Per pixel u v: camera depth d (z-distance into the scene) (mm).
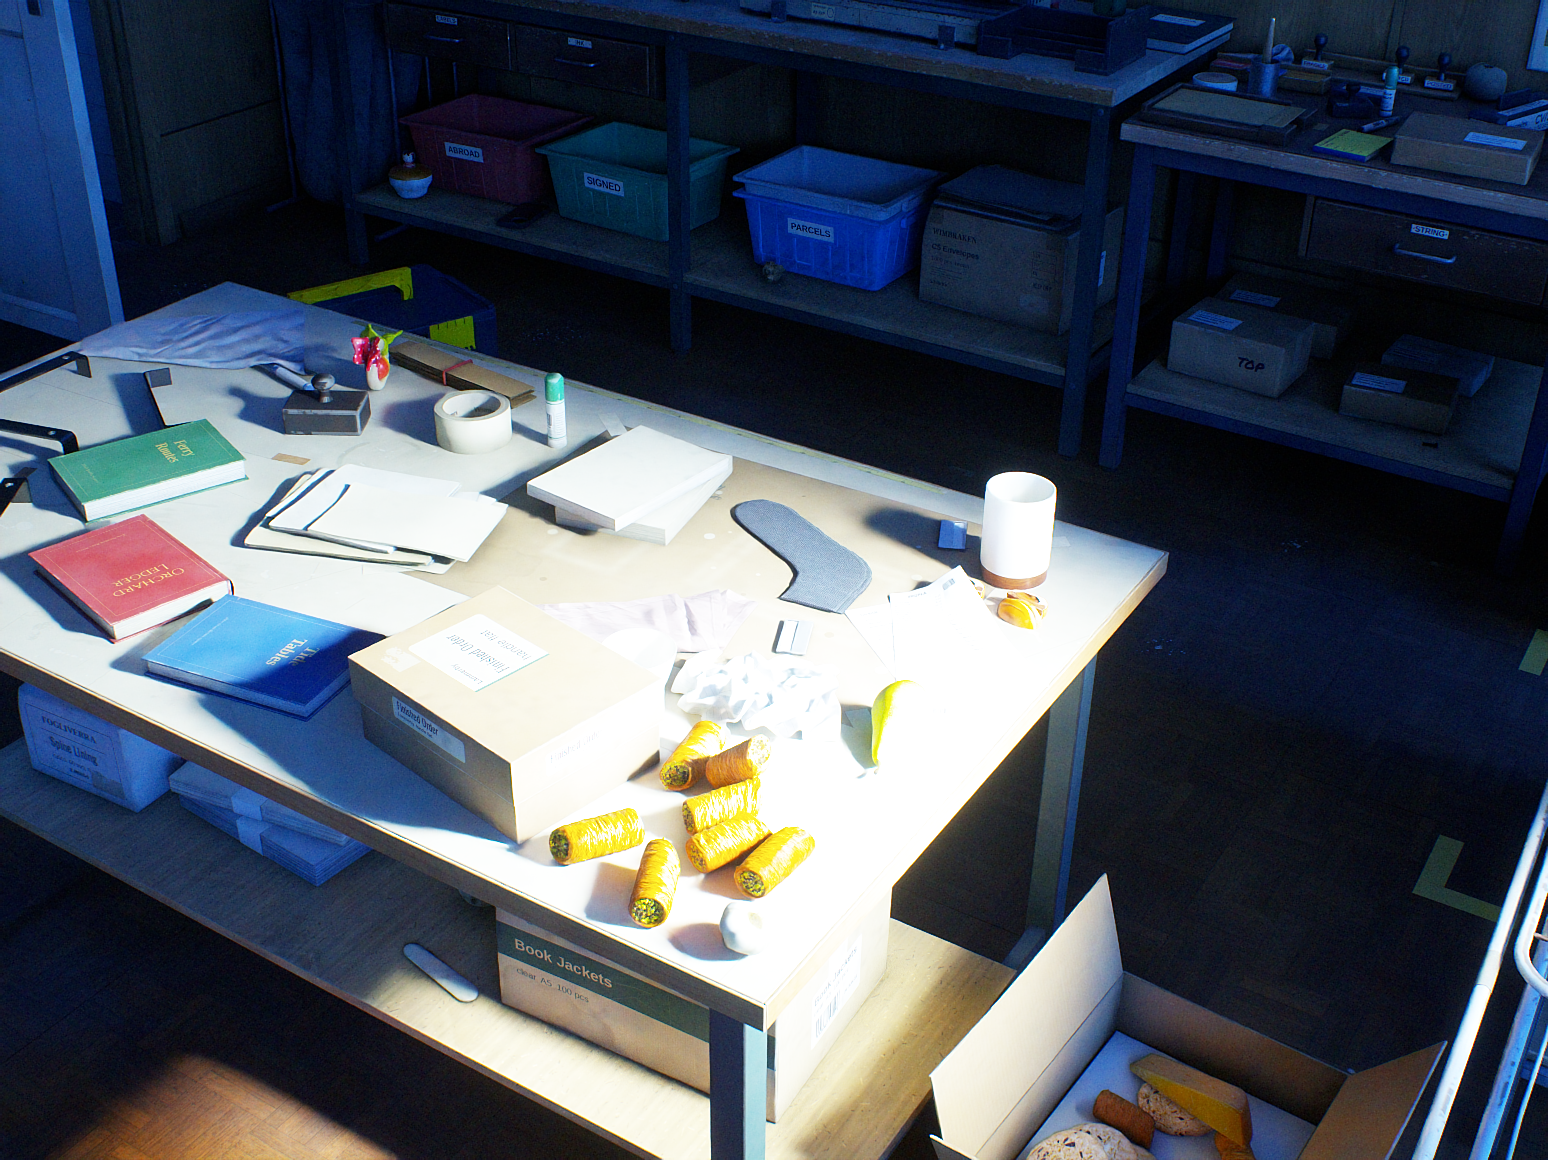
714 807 1639
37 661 1893
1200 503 3847
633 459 2230
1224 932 2666
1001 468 3978
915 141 4620
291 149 5395
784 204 4279
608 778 1702
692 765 1700
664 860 1568
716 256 4490
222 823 2491
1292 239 4188
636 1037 2111
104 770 2521
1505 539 3533
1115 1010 2229
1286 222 4178
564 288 4883
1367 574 3592
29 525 2150
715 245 4559
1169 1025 2195
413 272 4334
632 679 1701
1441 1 3778
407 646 1746
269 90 5336
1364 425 3687
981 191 4104
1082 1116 2124
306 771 1733
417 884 2409
